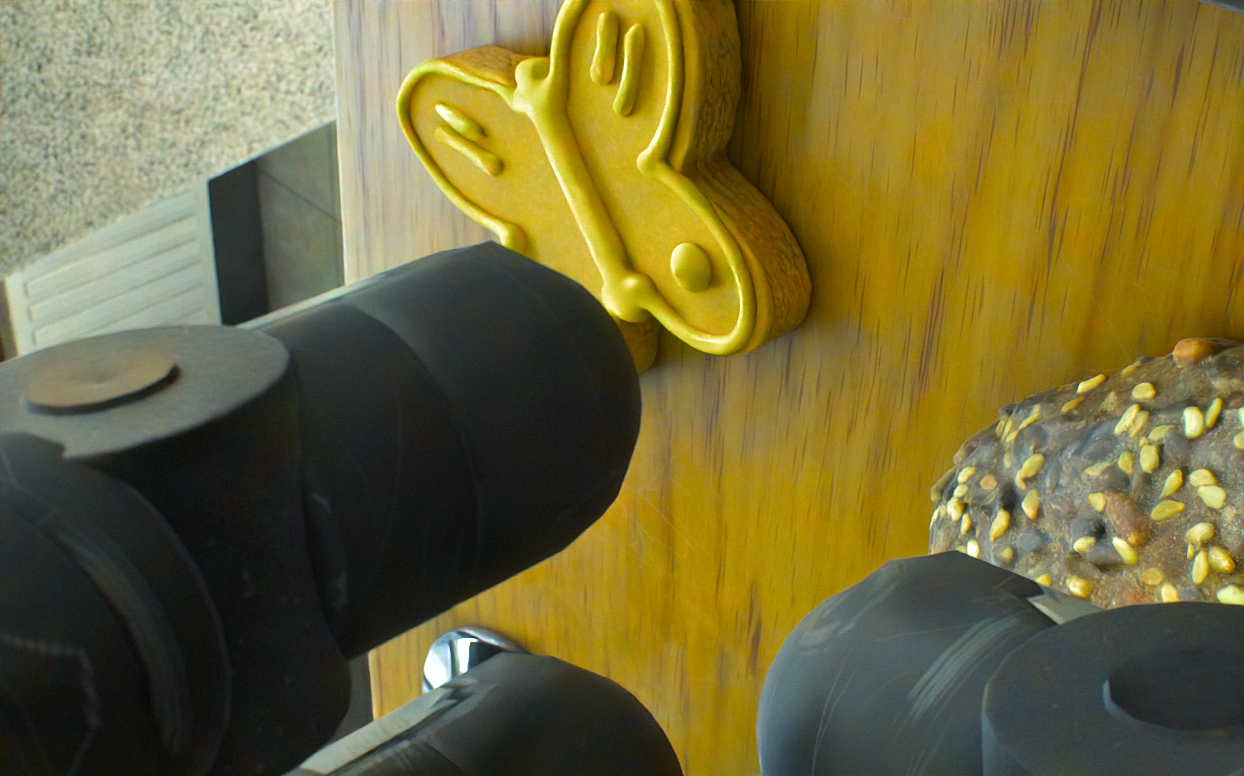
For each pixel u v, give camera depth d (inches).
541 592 15.01
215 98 68.38
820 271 11.18
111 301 87.22
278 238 95.24
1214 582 8.02
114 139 65.73
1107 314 9.67
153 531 3.61
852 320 11.14
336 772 4.75
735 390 12.21
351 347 4.23
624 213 11.71
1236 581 7.93
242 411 3.80
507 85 12.10
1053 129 9.47
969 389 10.63
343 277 91.79
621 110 11.23
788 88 10.78
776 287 11.07
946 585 5.14
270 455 3.88
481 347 4.37
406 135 13.09
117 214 67.29
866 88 10.33
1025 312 10.09
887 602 5.10
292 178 91.84
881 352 11.06
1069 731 4.31
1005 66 9.54
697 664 13.75
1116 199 9.34
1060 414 9.27
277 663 3.95
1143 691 4.40
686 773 14.45
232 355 4.09
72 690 3.29
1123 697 4.39
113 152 65.95
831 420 11.62
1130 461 8.62
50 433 3.75
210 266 90.81
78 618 3.36
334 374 4.15
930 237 10.41
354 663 108.05
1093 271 9.63
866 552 11.85
